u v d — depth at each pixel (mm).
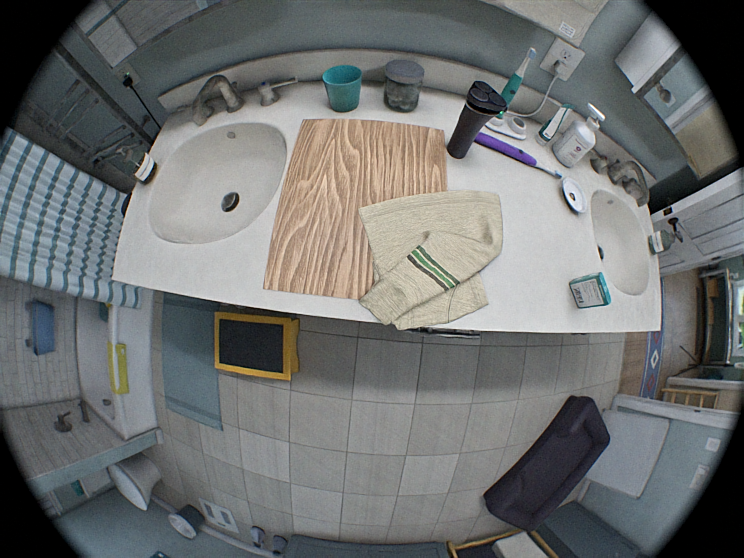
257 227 441
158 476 1039
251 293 426
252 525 1070
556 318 418
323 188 447
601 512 629
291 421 1203
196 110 341
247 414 1204
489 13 222
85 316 943
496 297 424
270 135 514
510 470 1123
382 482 1152
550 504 898
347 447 1187
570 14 99
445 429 1196
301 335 1264
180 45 262
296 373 1239
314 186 448
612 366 1210
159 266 433
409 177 450
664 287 1283
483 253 408
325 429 1199
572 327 415
